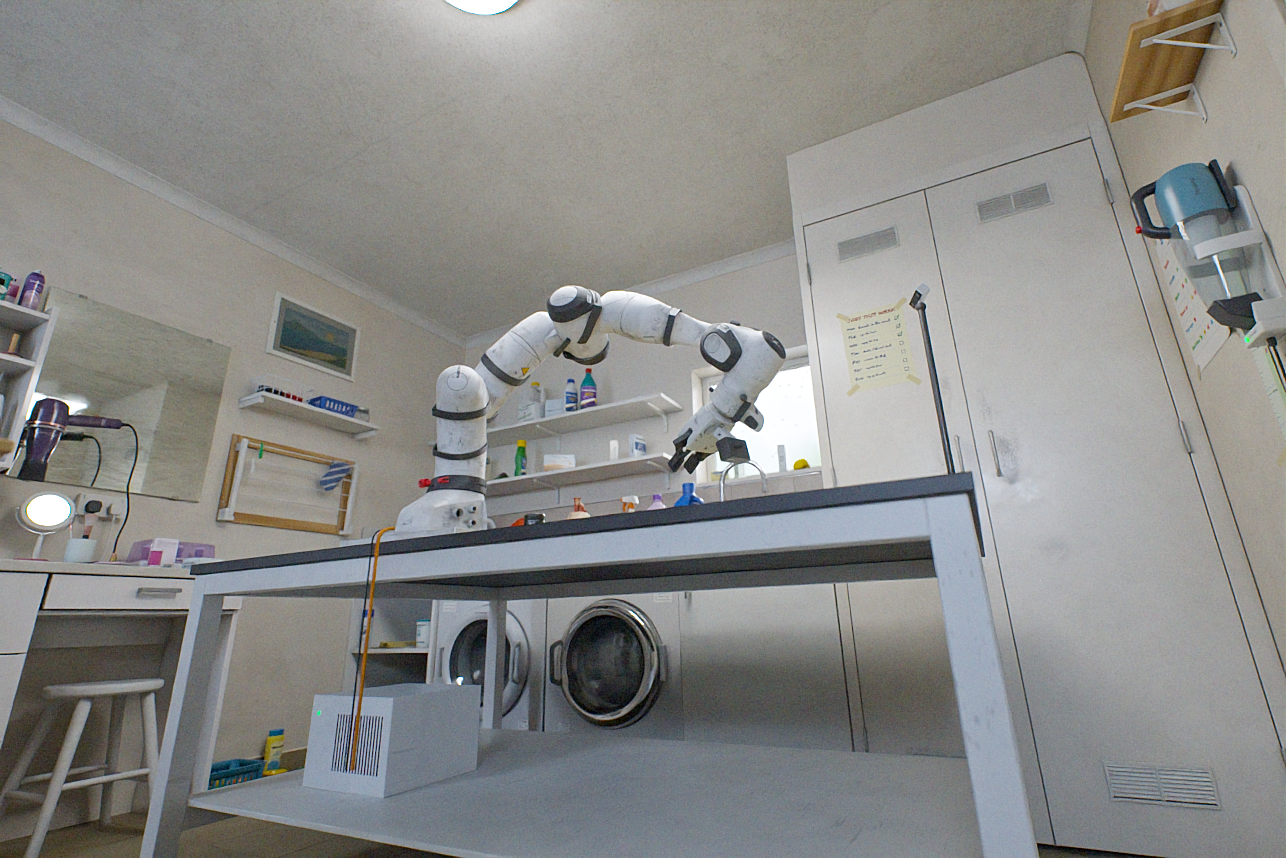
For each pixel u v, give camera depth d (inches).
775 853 37.31
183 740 54.02
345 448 123.48
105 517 86.76
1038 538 68.70
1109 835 59.55
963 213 82.41
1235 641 59.04
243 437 105.79
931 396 78.09
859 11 75.57
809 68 83.22
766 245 122.48
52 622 80.12
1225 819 56.22
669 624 87.73
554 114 89.47
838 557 60.91
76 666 82.05
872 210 88.73
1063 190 77.26
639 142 95.17
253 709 100.32
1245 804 55.89
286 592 64.12
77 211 90.71
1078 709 63.15
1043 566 67.79
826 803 46.96
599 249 122.13
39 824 65.66
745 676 79.55
